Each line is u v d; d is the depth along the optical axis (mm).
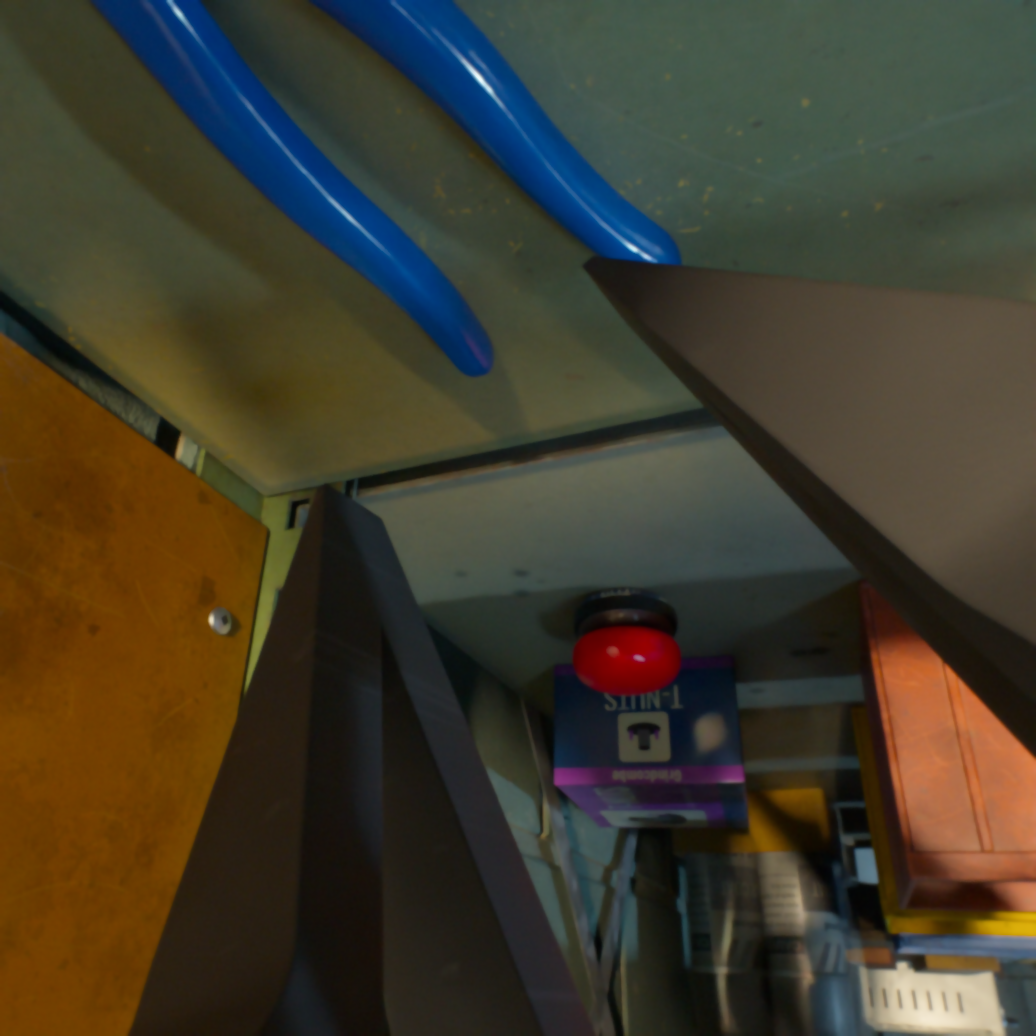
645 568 380
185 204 208
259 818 73
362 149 192
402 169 196
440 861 88
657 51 168
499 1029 83
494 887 86
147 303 241
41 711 225
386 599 99
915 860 321
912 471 50
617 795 488
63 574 238
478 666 544
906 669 354
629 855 771
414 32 152
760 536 347
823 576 378
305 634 85
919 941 749
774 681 511
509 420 283
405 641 97
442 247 217
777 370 62
